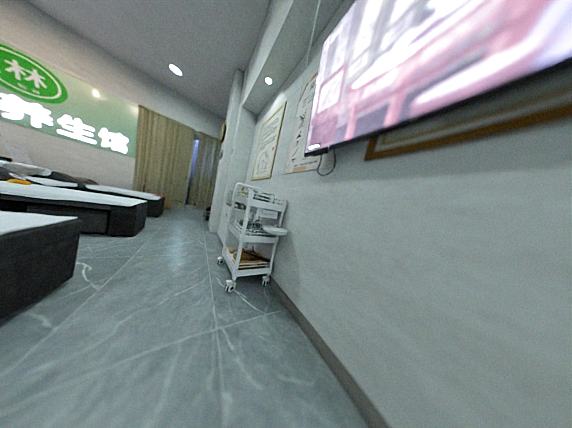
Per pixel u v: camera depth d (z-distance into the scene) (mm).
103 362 591
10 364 587
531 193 381
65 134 2681
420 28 503
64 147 2712
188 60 2386
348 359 651
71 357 601
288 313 993
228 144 2388
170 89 3195
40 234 715
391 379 532
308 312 872
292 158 1259
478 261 415
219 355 659
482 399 406
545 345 358
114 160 2979
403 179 566
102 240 1482
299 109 1276
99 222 1562
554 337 353
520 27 373
